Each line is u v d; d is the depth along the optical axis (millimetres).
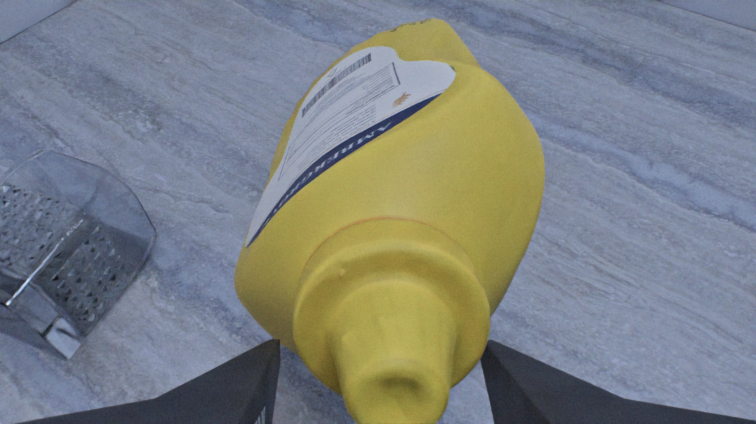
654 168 454
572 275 400
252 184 462
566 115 494
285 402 355
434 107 144
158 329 388
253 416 112
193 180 468
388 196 129
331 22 589
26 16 598
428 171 133
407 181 131
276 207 165
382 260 116
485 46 555
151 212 449
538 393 111
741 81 510
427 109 144
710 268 398
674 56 534
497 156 140
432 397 105
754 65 521
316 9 604
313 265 123
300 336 124
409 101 160
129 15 612
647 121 485
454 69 167
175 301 401
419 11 594
